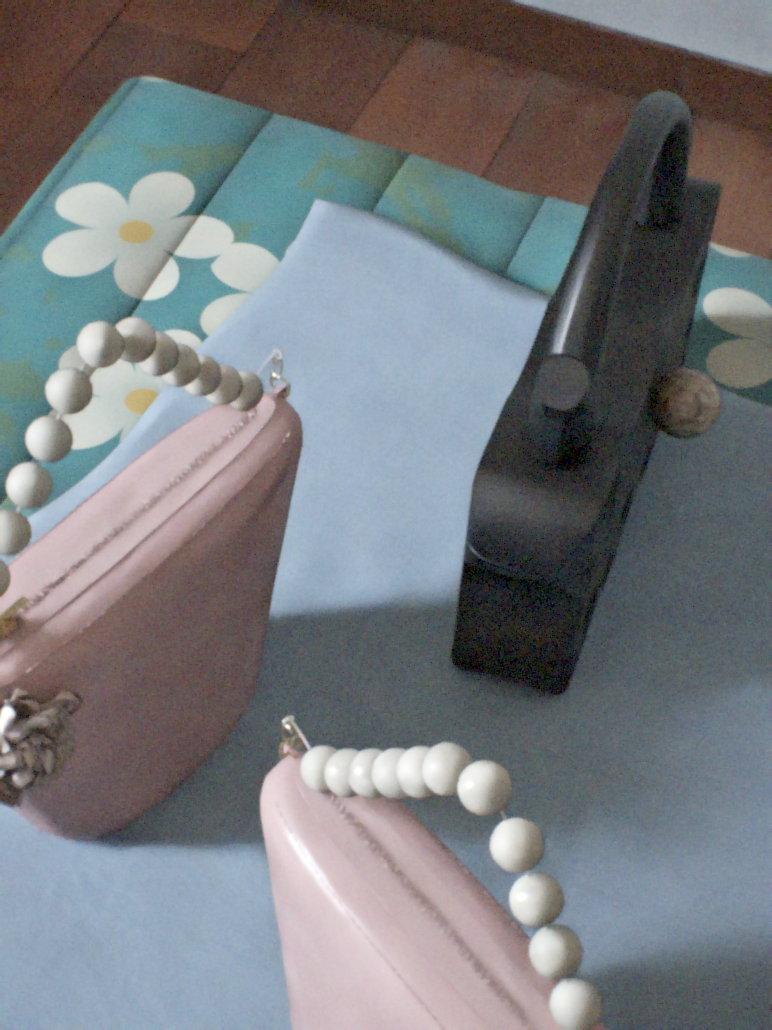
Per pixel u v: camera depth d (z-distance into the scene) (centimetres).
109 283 106.4
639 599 94.7
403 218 110.8
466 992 67.3
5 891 83.4
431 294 106.7
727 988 82.3
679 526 97.6
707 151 208.0
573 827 86.7
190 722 84.6
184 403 100.9
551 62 213.5
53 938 82.2
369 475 98.7
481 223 112.2
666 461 100.2
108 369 102.8
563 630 87.8
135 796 84.1
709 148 208.3
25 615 76.1
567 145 207.5
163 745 83.7
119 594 77.3
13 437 99.5
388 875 69.9
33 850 84.7
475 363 103.8
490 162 205.3
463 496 98.1
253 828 85.9
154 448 82.0
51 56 212.3
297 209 110.7
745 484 99.5
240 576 82.9
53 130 205.0
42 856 84.5
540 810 87.2
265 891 84.0
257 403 81.6
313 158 113.4
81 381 71.2
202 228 109.3
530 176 204.2
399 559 95.5
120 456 98.5
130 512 79.4
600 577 91.2
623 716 90.5
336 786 68.5
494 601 88.2
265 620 87.3
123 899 83.5
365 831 71.0
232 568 82.0
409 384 102.6
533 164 205.3
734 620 94.2
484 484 83.4
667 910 84.4
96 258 107.5
